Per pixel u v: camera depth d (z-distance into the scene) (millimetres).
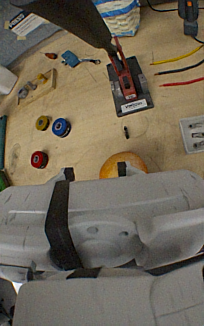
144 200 111
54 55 467
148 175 139
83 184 134
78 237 84
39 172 418
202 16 322
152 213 102
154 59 356
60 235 77
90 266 103
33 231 88
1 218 96
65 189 121
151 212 103
